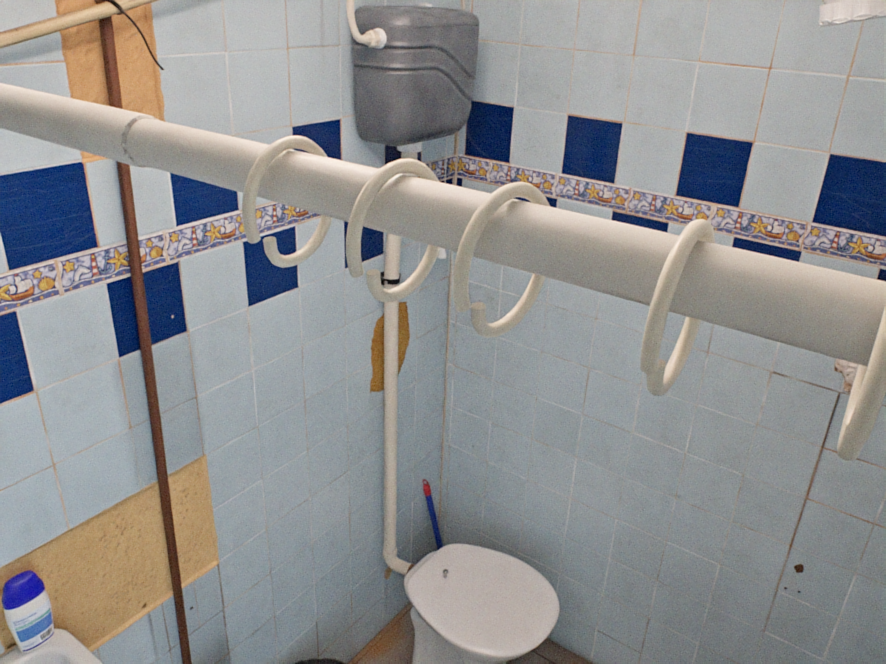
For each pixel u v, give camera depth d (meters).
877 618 1.768
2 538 1.243
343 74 1.596
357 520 2.158
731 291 0.192
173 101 1.277
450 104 1.691
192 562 1.650
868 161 1.463
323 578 2.096
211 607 1.734
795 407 1.717
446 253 2.146
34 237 1.144
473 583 2.136
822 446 1.710
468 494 2.474
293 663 2.092
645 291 0.207
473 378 2.285
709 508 1.943
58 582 1.371
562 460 2.185
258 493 1.758
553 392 2.120
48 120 0.365
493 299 2.136
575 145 1.824
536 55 1.806
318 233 0.314
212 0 1.283
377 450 2.141
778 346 1.693
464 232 0.223
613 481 2.099
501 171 1.976
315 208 0.277
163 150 0.319
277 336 1.659
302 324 1.717
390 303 1.898
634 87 1.690
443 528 2.609
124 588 1.508
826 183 1.521
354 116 1.662
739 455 1.841
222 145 0.301
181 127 0.322
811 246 1.579
